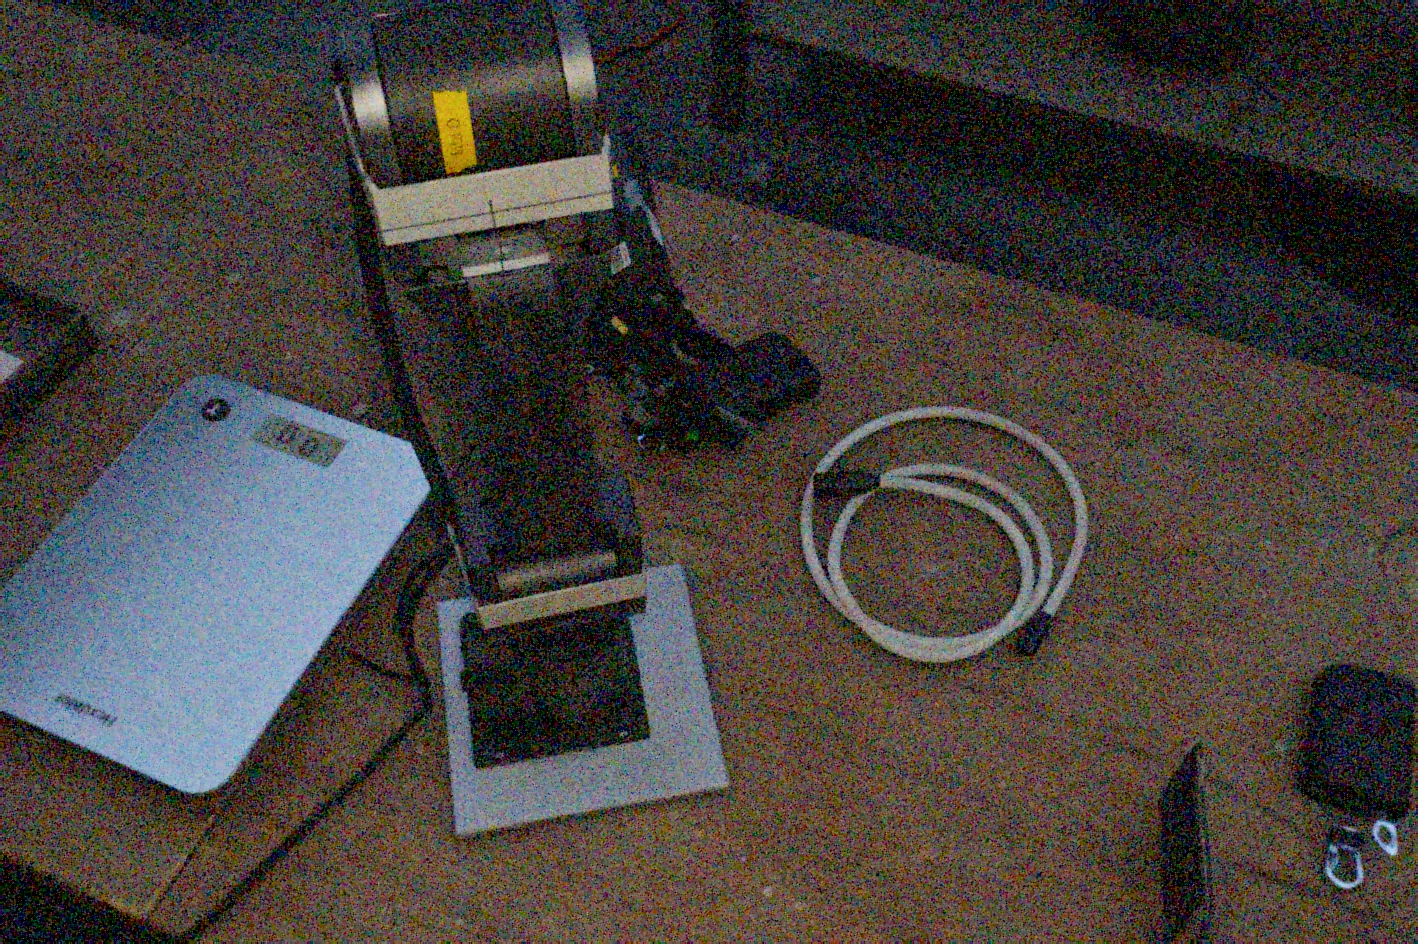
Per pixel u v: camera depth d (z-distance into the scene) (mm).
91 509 861
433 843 756
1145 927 725
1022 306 1006
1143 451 922
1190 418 940
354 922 729
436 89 462
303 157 1115
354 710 806
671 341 899
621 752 779
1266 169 2158
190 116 1149
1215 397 951
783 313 1003
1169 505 894
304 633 804
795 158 2497
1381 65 2287
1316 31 2347
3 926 1070
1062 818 763
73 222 1069
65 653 797
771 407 928
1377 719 770
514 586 675
